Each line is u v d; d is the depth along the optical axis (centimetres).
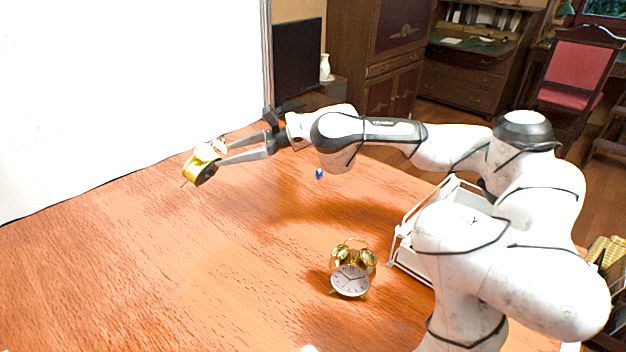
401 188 121.6
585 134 343.2
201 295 83.1
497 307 46.8
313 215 108.4
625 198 256.5
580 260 44.4
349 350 73.0
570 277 41.7
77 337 73.7
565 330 41.2
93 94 106.1
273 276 88.4
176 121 130.7
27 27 88.3
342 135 75.1
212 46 130.7
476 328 52.2
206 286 85.3
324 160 82.4
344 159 81.4
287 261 92.7
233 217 106.6
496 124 70.4
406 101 315.3
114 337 73.9
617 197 257.3
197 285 85.5
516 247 45.1
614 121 294.5
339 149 76.4
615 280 153.6
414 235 53.1
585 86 275.7
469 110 365.0
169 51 118.1
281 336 75.1
